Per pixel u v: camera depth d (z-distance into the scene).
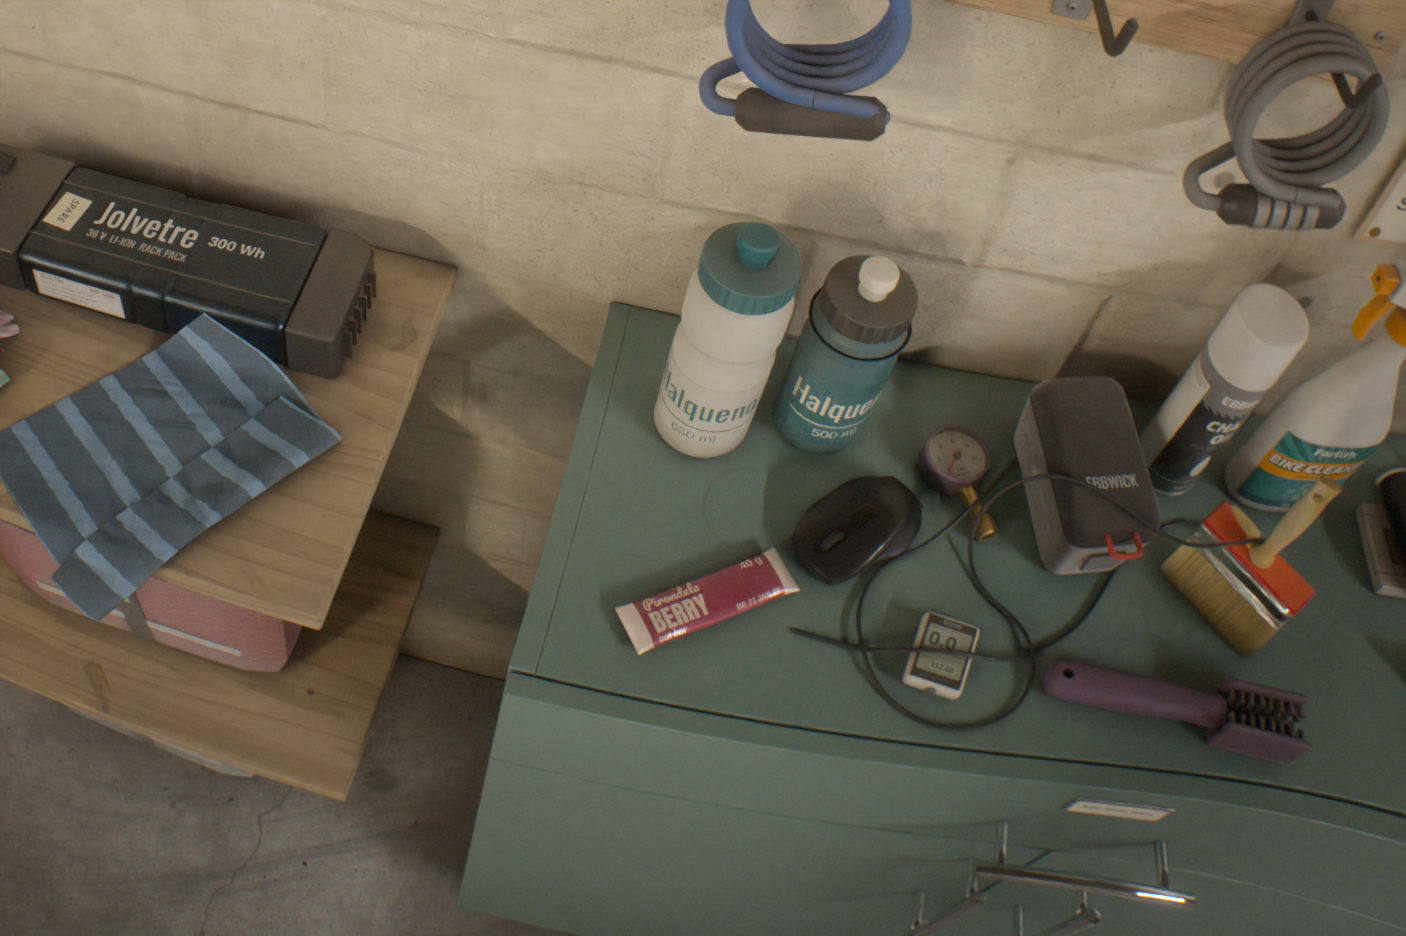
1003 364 0.932
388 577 1.251
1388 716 0.670
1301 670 0.701
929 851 0.776
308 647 1.178
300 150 0.997
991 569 0.796
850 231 0.891
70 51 1.005
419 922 1.254
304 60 0.936
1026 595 0.776
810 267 0.923
